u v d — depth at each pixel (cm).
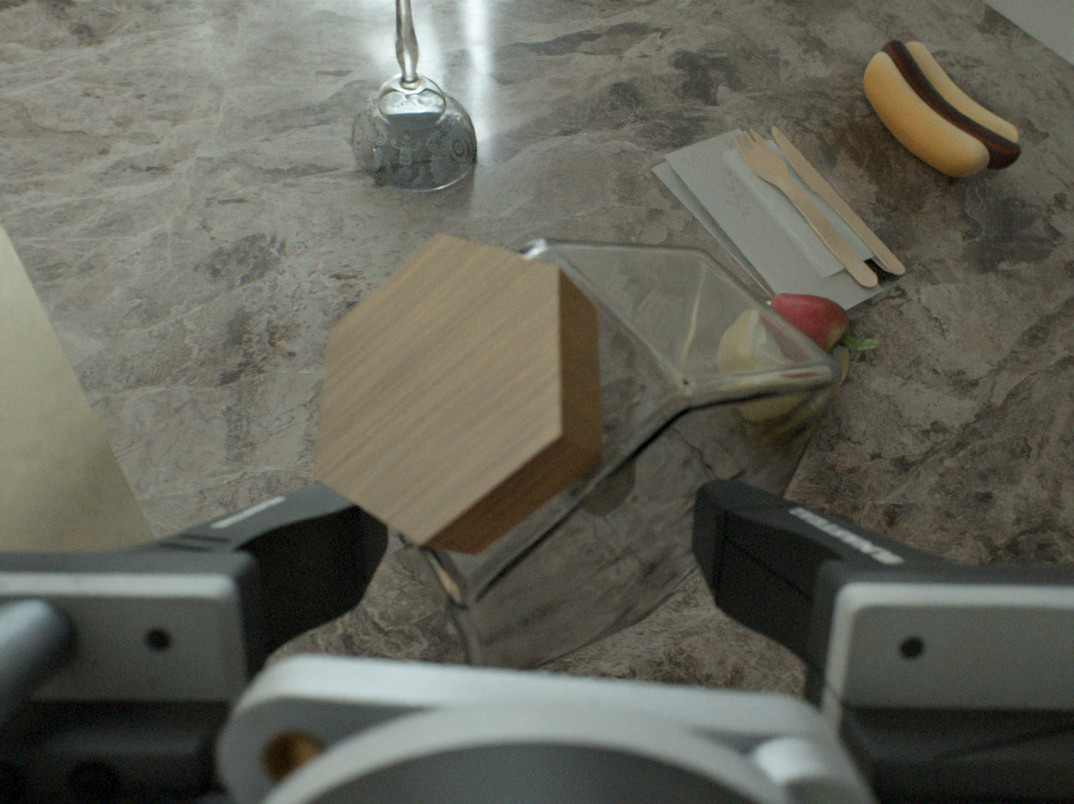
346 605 13.0
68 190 46.3
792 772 5.3
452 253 12.2
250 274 44.8
